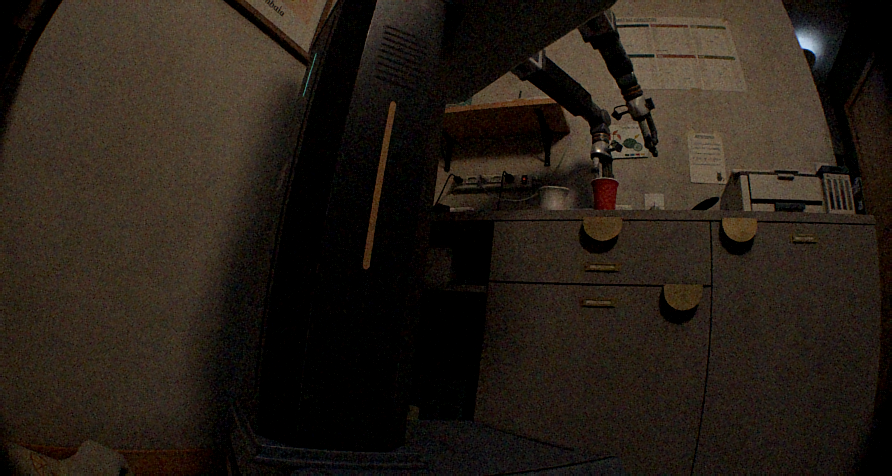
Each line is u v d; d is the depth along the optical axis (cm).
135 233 76.1
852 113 184.5
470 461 54.0
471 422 87.2
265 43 106.5
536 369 102.6
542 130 159.8
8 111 45.1
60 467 49.2
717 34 147.3
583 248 105.2
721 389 82.0
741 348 82.2
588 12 69.4
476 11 74.8
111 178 69.9
